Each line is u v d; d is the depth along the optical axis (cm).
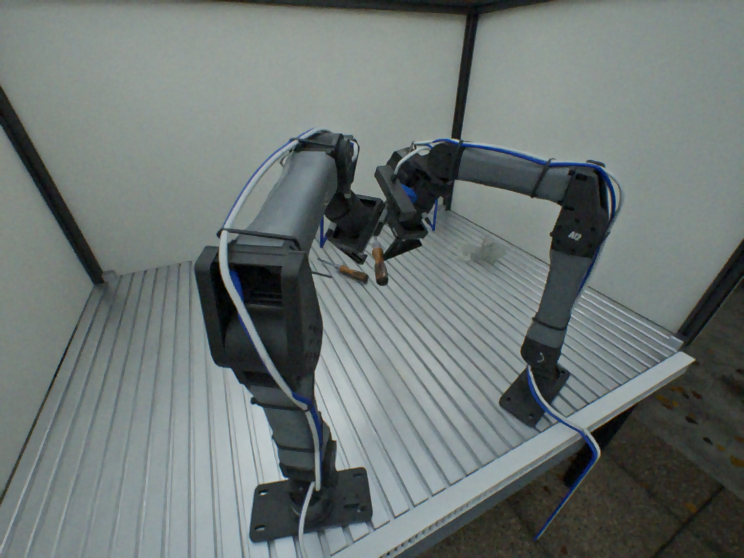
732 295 218.8
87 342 81.5
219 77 92.8
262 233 26.6
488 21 110.1
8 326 63.2
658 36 71.7
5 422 56.8
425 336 82.3
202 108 94.7
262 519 48.6
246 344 27.2
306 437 37.4
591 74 85.5
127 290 100.6
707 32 64.9
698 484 121.8
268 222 28.9
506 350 78.0
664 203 77.8
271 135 106.3
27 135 81.5
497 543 107.3
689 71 68.5
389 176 61.4
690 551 105.1
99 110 85.4
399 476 54.5
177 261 113.4
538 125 102.5
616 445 134.4
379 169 61.8
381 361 75.5
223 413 64.5
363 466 55.8
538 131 103.0
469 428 61.5
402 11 104.7
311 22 95.7
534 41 97.3
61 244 90.1
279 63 97.4
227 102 96.6
